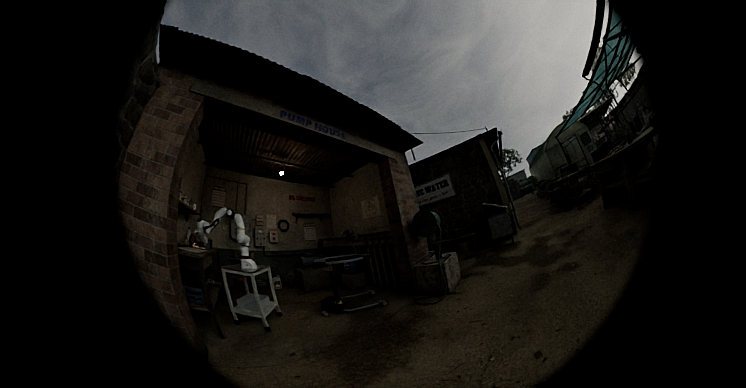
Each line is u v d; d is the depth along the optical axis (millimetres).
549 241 1348
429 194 4434
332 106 1671
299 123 1423
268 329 613
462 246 3110
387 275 2347
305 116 1534
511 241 2363
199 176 1404
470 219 3521
